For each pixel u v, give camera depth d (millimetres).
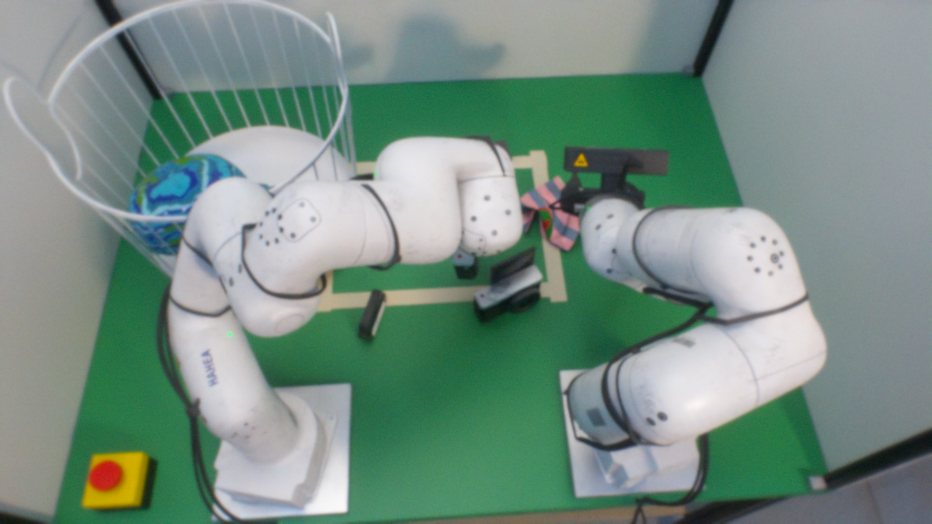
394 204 590
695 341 536
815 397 985
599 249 741
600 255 741
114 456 908
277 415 781
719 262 533
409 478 949
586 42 1273
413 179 619
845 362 904
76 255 1009
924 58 727
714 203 1194
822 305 953
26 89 909
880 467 810
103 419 988
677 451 882
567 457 966
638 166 749
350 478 949
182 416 991
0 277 837
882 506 1650
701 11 1225
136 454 910
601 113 1299
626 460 875
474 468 957
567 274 1118
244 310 577
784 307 524
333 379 1022
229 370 718
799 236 1006
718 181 1218
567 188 869
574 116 1295
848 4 857
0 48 859
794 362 530
